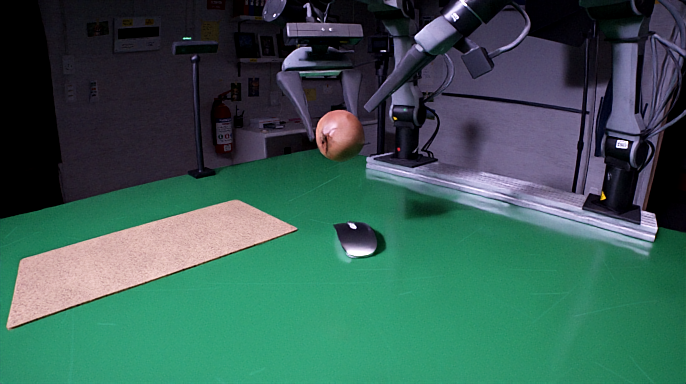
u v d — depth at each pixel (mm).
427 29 374
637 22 447
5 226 569
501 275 458
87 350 290
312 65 558
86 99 1847
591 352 293
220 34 2416
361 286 443
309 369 305
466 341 337
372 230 559
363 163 1071
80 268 436
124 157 2137
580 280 427
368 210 699
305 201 746
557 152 2526
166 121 2303
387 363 313
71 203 713
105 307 363
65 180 1855
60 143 1784
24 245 495
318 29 515
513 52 2577
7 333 300
